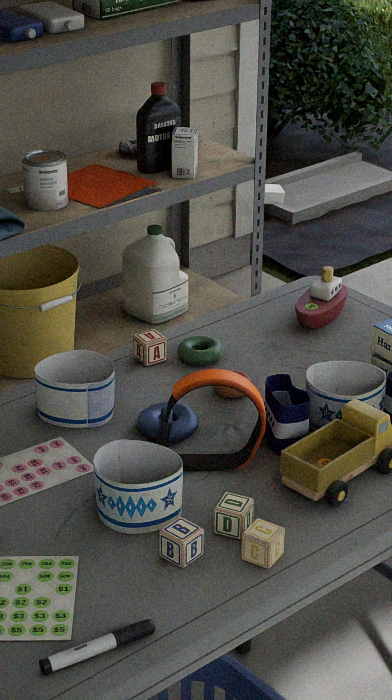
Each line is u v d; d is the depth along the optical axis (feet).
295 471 5.382
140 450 5.430
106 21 9.753
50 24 9.382
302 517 5.358
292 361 6.526
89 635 4.710
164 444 5.570
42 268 10.884
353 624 8.389
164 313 11.338
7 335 10.282
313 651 8.161
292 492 5.516
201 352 6.445
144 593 4.921
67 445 5.818
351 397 5.750
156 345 6.435
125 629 4.654
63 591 4.917
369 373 6.020
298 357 6.563
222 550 5.159
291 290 7.245
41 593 4.906
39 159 9.992
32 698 4.427
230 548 5.170
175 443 5.848
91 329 11.279
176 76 11.540
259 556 5.040
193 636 4.710
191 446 5.827
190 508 5.408
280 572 5.039
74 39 9.302
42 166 9.875
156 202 10.413
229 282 12.882
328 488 5.372
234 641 4.817
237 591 4.936
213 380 5.433
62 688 4.470
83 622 4.773
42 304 10.113
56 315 10.296
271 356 6.571
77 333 11.211
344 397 5.751
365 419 5.541
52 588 4.932
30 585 4.947
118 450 5.433
